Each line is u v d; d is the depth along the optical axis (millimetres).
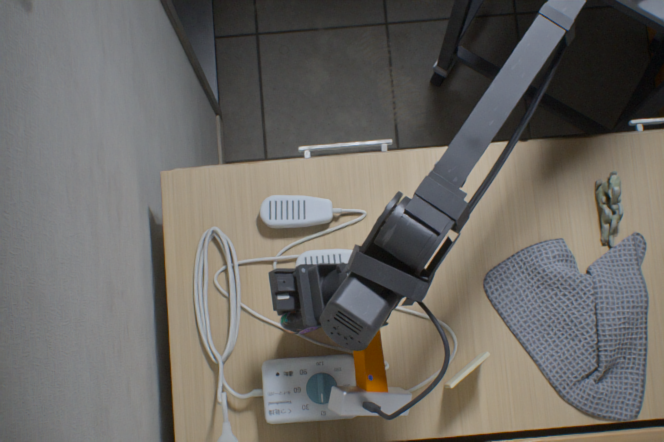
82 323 906
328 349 1197
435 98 2228
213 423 1185
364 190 1228
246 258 1216
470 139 964
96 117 1029
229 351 1188
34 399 748
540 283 1194
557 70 2235
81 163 951
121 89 1169
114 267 1056
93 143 1007
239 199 1227
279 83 2236
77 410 865
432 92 2230
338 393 1006
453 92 2229
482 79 2234
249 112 2226
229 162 2210
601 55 2240
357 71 2239
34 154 800
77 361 879
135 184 1208
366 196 1227
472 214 1222
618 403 1180
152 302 1255
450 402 1186
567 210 1222
